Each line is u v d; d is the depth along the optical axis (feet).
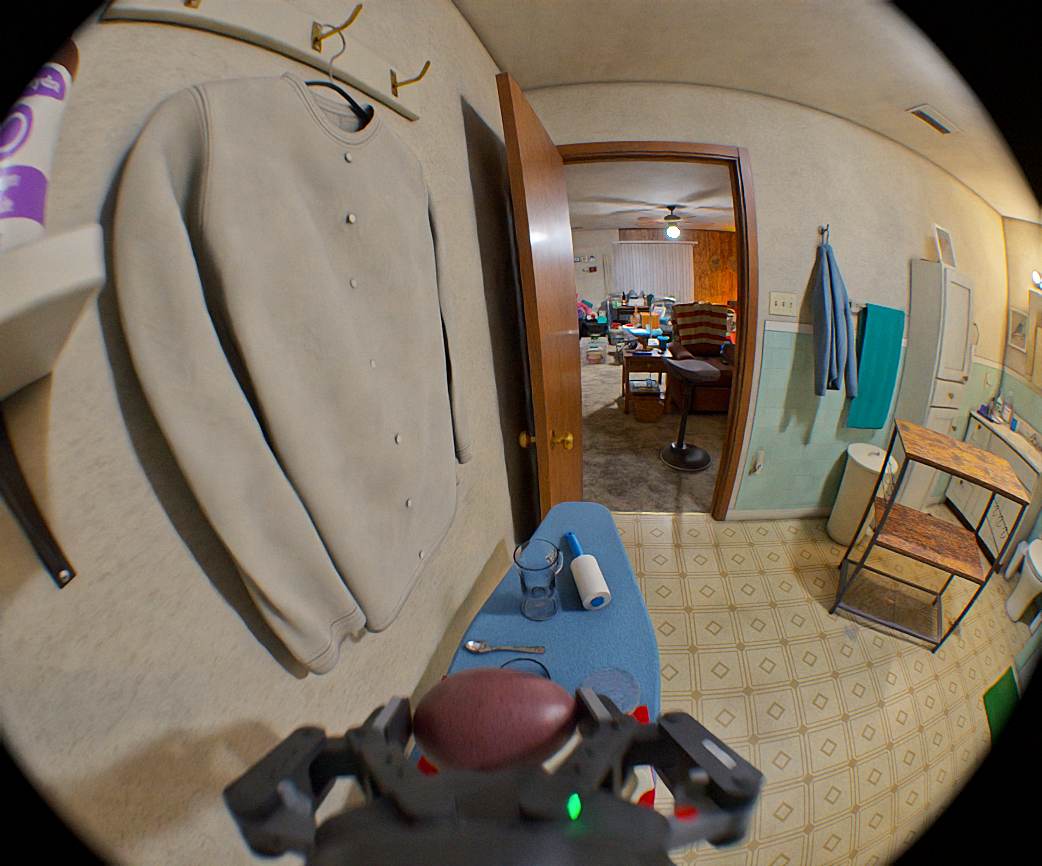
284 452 0.855
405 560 1.515
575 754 0.241
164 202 0.410
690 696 3.334
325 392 1.033
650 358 10.669
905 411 3.818
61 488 0.352
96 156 0.257
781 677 3.074
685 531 6.227
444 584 2.254
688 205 12.913
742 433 5.441
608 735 0.287
